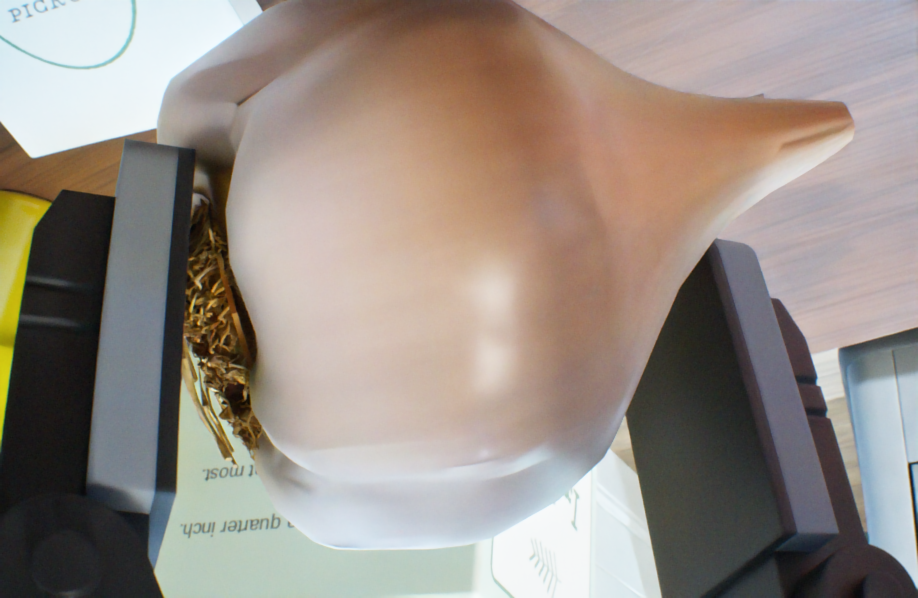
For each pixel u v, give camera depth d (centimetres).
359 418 8.5
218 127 9.8
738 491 10.4
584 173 8.5
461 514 9.6
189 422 31.4
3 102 28.5
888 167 30.5
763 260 34.4
